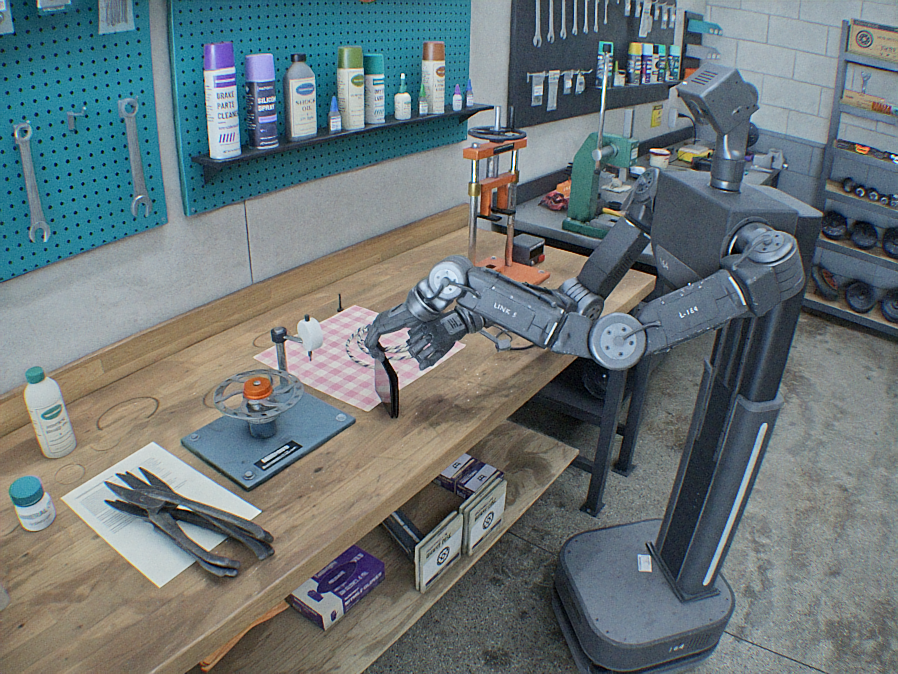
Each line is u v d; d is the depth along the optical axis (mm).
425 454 1131
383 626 1584
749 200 1099
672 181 1217
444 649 1750
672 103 3681
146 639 750
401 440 1165
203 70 1242
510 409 1307
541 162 2564
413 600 1666
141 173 1163
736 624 1783
